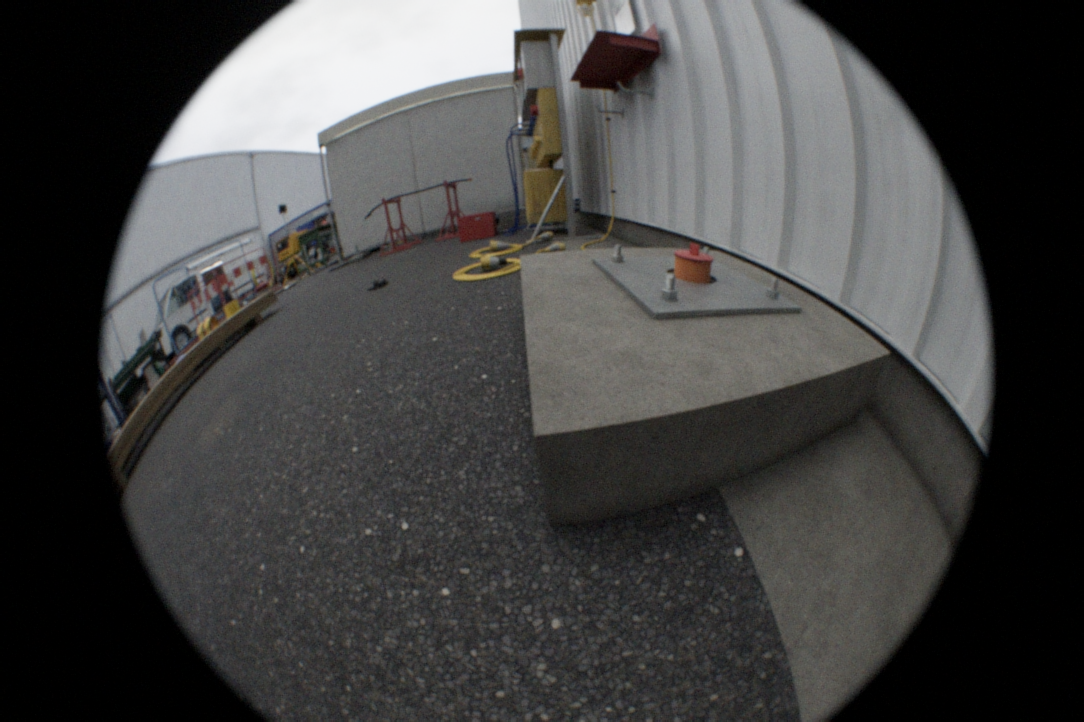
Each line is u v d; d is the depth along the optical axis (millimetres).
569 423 177
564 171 1421
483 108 2417
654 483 225
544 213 1570
